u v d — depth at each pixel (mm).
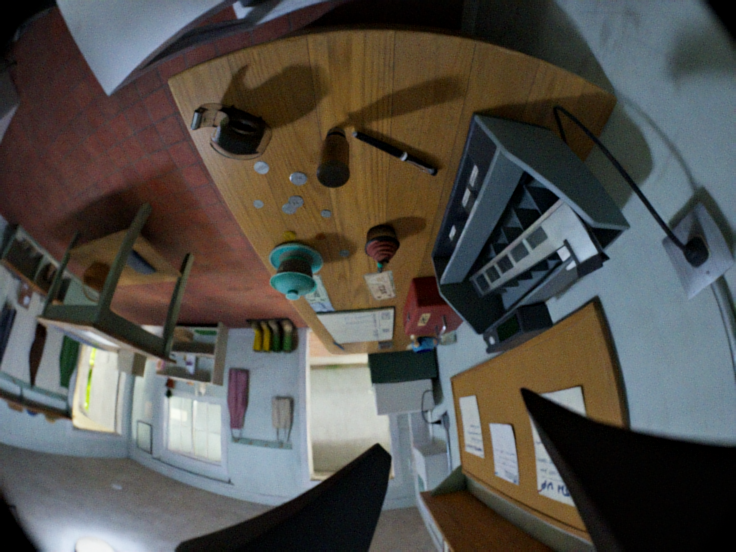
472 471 766
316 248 488
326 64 197
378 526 1594
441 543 1011
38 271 925
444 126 274
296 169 320
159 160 878
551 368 423
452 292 480
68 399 1179
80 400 2113
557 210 205
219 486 1980
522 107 237
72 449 889
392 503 2042
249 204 365
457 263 420
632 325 233
